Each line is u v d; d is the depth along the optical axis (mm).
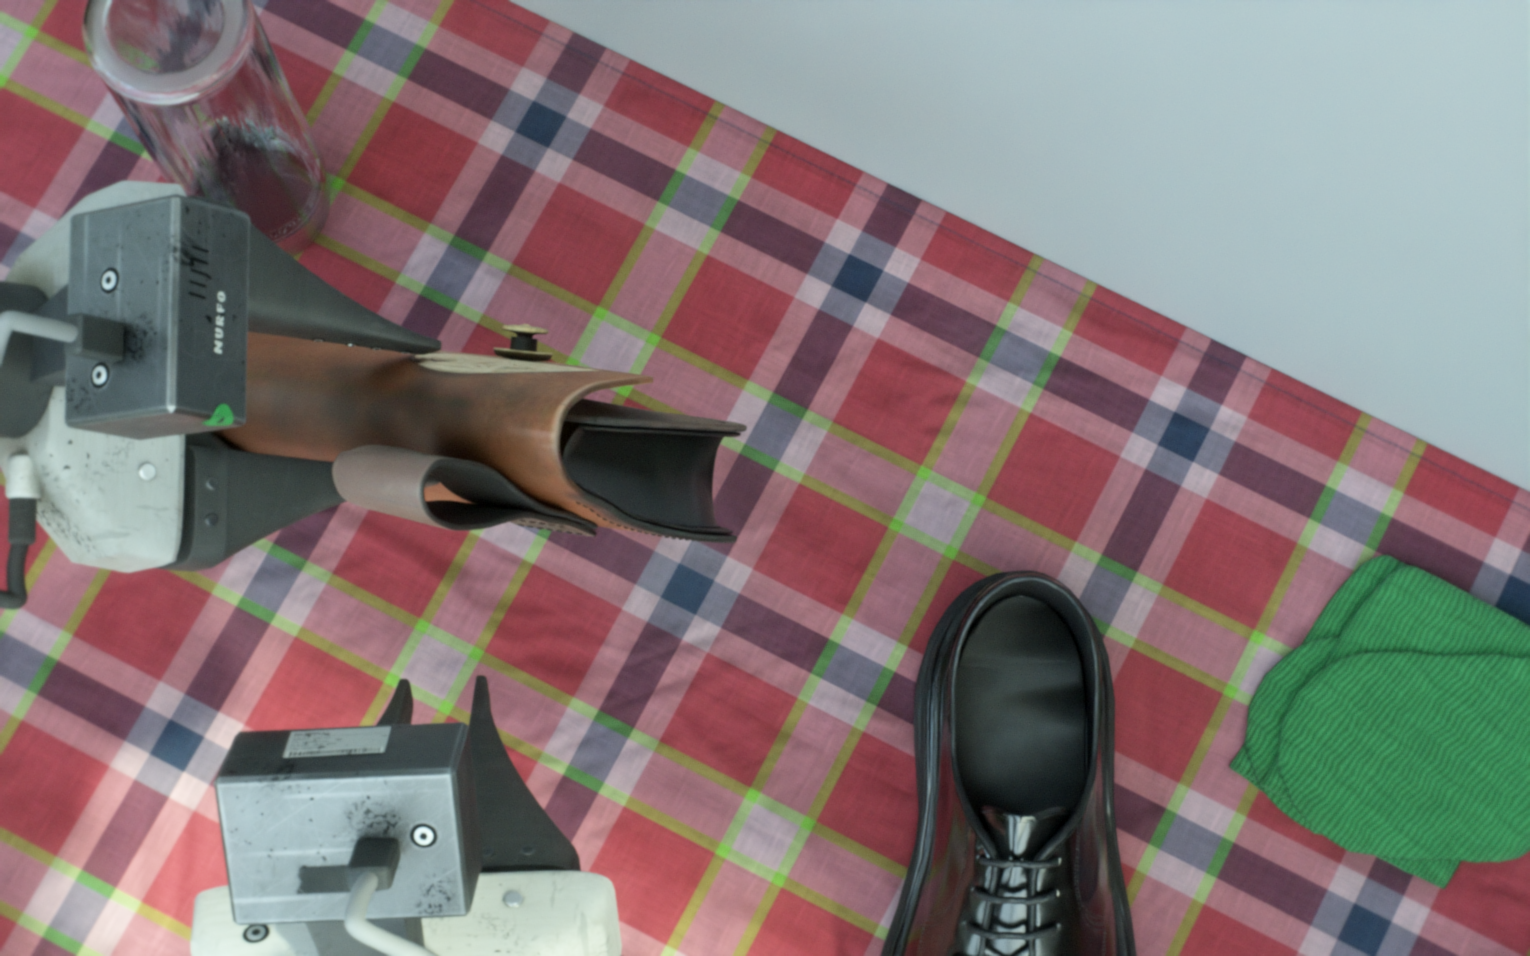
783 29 1180
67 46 1303
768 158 1289
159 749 1221
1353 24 937
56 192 1285
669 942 1200
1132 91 1069
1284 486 1250
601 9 1261
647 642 1233
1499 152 970
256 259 970
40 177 1287
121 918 1203
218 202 965
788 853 1209
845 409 1259
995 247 1278
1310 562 1241
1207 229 1155
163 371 837
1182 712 1225
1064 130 1134
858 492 1250
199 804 1215
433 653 1231
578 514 1014
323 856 783
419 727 800
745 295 1273
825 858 1209
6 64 1301
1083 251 1246
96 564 944
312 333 994
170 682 1228
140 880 1207
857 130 1245
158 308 841
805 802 1215
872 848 1210
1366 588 1232
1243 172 1087
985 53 1102
